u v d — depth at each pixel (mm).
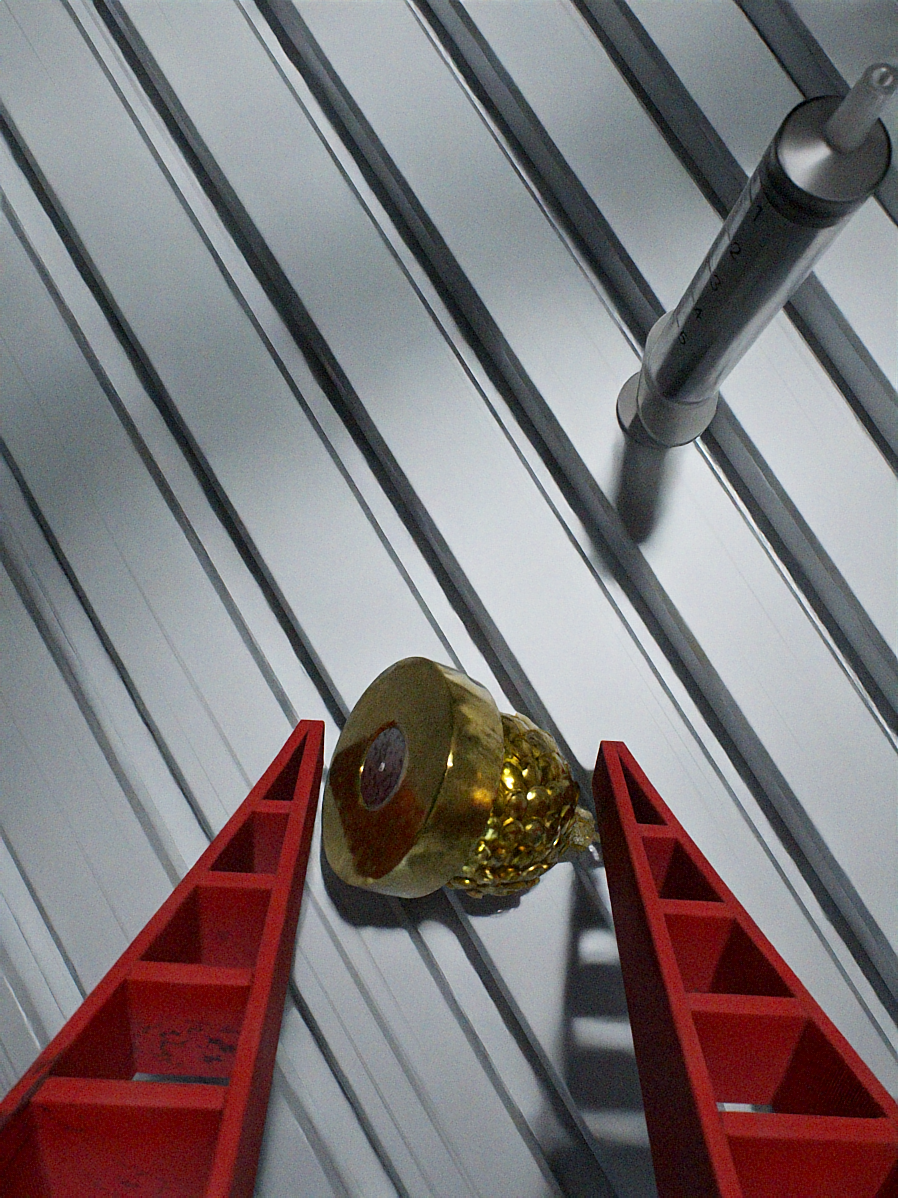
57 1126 100
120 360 203
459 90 205
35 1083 98
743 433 194
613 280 209
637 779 156
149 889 172
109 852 173
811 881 190
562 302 197
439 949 184
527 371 194
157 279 194
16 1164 98
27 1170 100
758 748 183
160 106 214
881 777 182
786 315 199
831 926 188
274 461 188
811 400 195
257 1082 105
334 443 202
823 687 185
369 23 207
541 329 196
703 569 188
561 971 173
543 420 195
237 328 193
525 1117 179
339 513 187
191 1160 103
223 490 187
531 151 212
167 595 182
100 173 198
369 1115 167
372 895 174
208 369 191
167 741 177
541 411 194
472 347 207
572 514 201
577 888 176
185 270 194
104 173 198
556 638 184
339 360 192
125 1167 103
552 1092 180
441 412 191
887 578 189
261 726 178
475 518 188
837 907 189
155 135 213
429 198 200
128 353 203
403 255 210
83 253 195
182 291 194
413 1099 168
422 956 173
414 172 201
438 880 142
